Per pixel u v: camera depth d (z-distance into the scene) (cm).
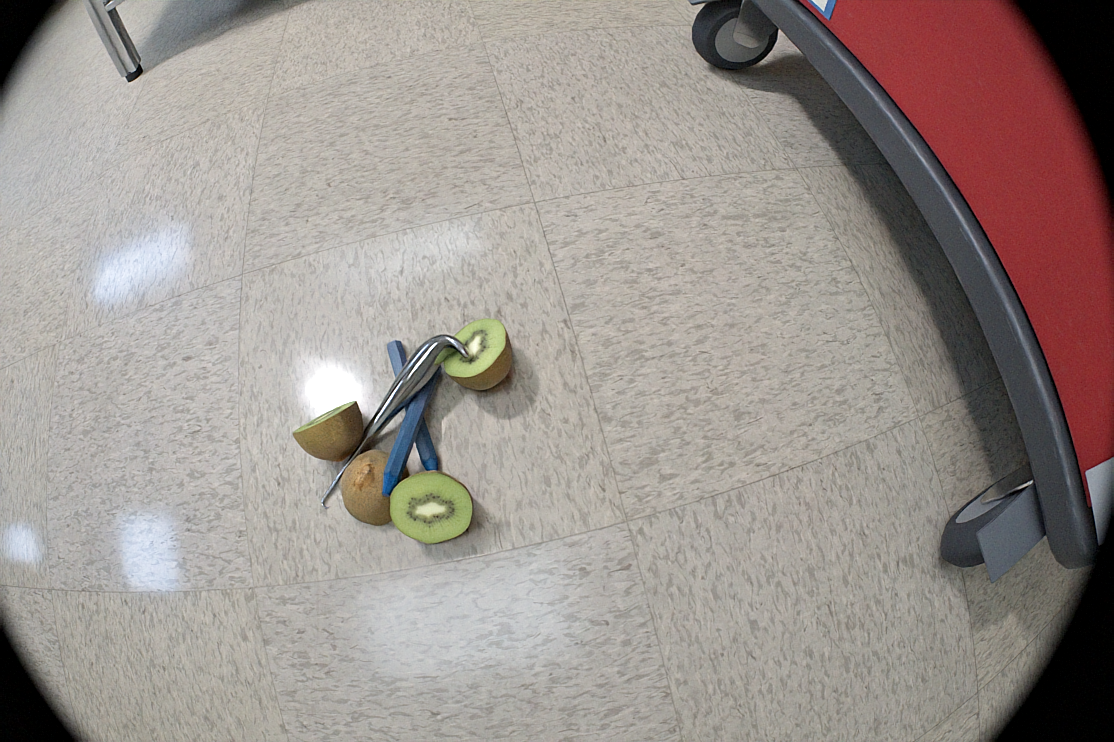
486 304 47.5
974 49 22.2
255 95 62.9
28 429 42.5
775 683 33.6
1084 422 19.8
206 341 46.7
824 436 41.9
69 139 66.0
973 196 28.0
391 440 42.6
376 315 47.3
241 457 42.0
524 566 38.5
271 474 41.4
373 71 62.8
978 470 39.4
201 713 31.9
